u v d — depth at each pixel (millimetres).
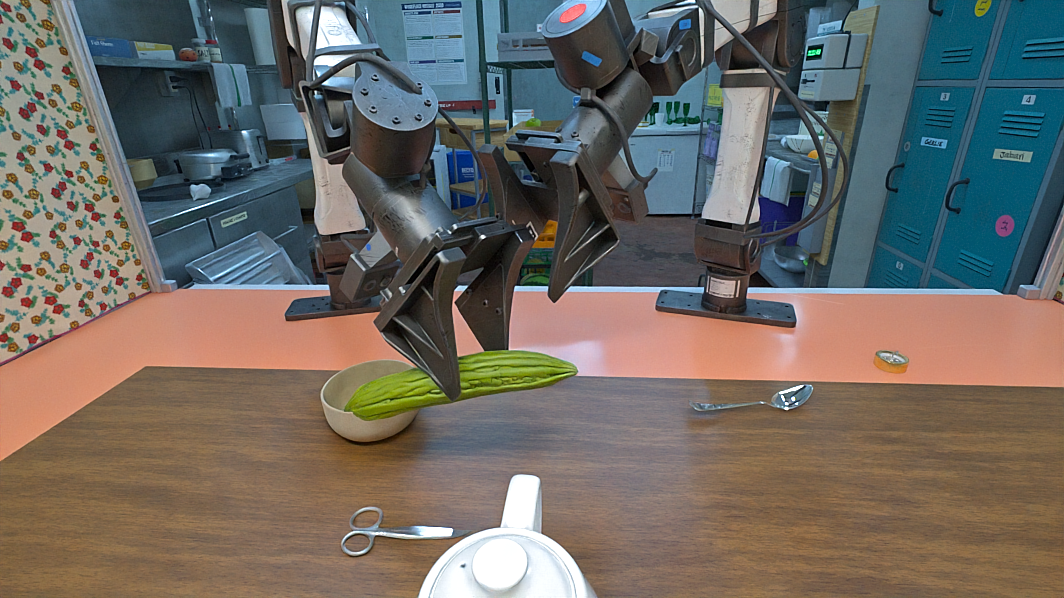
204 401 583
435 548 388
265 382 618
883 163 1831
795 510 412
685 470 457
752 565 366
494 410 551
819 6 3205
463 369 394
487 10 4919
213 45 2744
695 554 376
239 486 455
